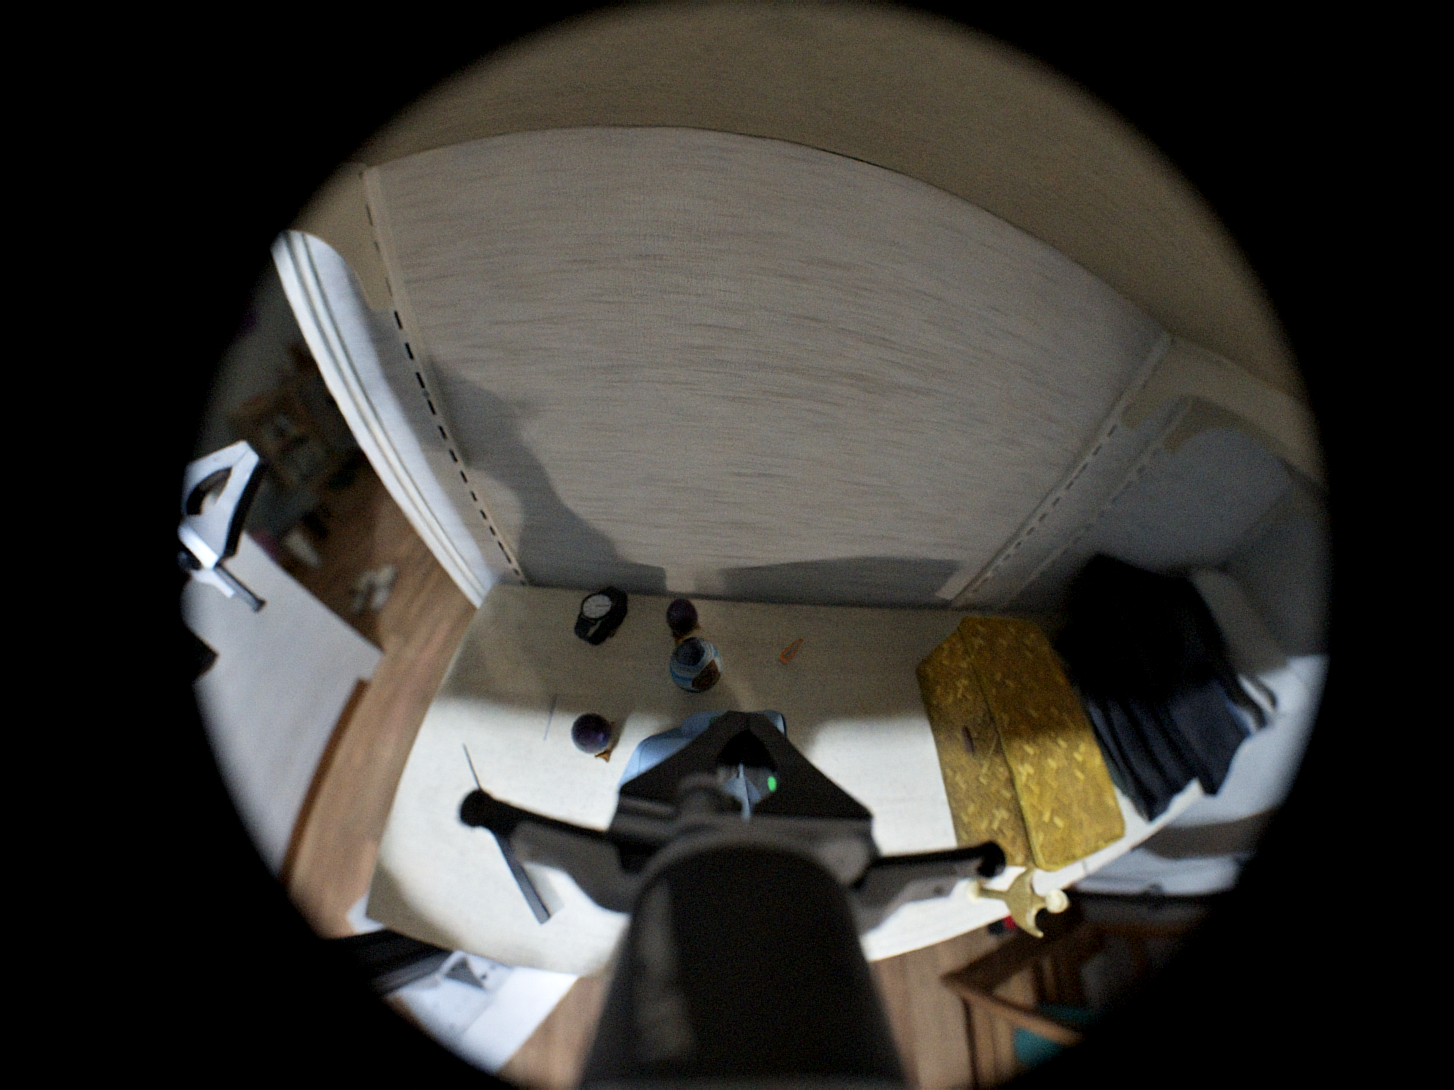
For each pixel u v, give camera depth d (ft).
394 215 0.380
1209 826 1.291
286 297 3.159
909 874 0.242
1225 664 1.138
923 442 0.948
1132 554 1.428
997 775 0.803
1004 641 1.054
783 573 1.413
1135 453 0.934
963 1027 1.508
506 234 0.484
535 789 0.848
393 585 3.695
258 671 1.472
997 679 0.940
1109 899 1.396
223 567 0.357
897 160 0.378
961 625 1.082
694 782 0.279
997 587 1.584
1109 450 0.935
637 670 1.192
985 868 0.256
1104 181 0.196
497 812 0.238
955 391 0.820
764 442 0.944
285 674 1.745
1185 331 0.466
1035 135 0.184
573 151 0.393
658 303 0.648
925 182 0.457
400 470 0.865
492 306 0.592
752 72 0.208
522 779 0.858
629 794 0.288
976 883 0.787
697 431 0.907
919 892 0.233
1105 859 0.817
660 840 0.250
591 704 1.073
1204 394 0.523
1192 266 0.231
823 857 0.210
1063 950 1.650
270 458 3.558
